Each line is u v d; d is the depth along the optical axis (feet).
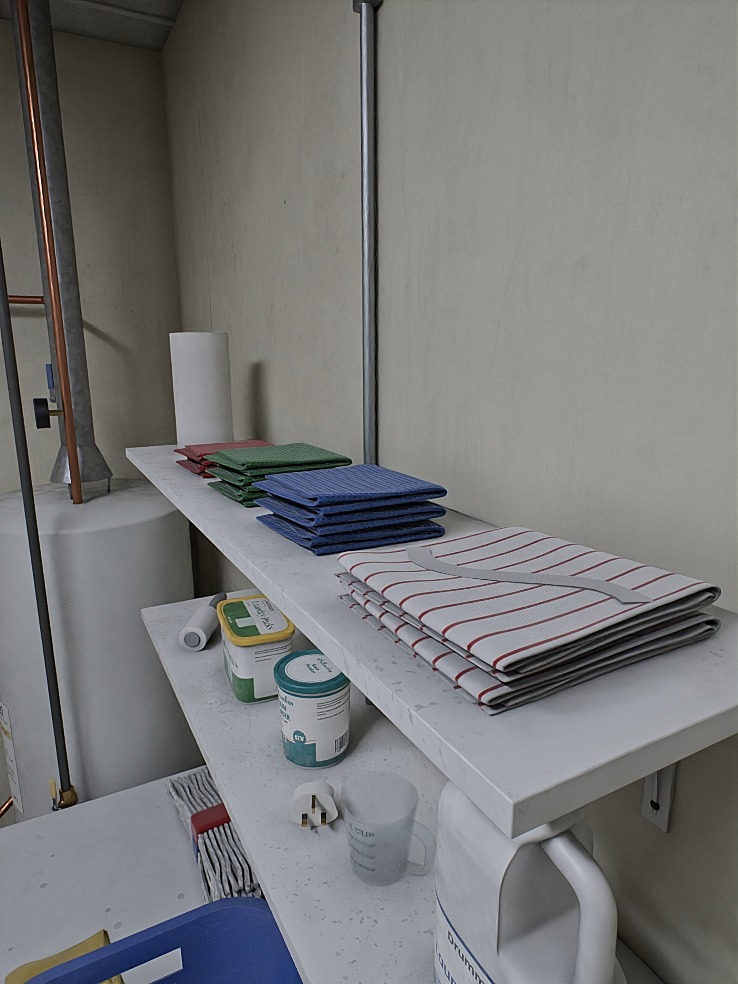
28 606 4.589
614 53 1.625
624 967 1.852
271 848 2.309
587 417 1.837
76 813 4.546
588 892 1.313
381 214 2.728
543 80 1.844
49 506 4.835
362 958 1.885
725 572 1.513
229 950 2.857
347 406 3.231
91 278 5.977
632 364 1.681
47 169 4.583
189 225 5.671
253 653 3.184
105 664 4.779
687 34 1.450
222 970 2.852
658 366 1.612
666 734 1.018
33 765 4.925
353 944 1.930
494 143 2.056
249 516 2.416
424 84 2.354
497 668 1.047
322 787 2.426
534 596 1.344
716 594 1.375
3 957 3.459
